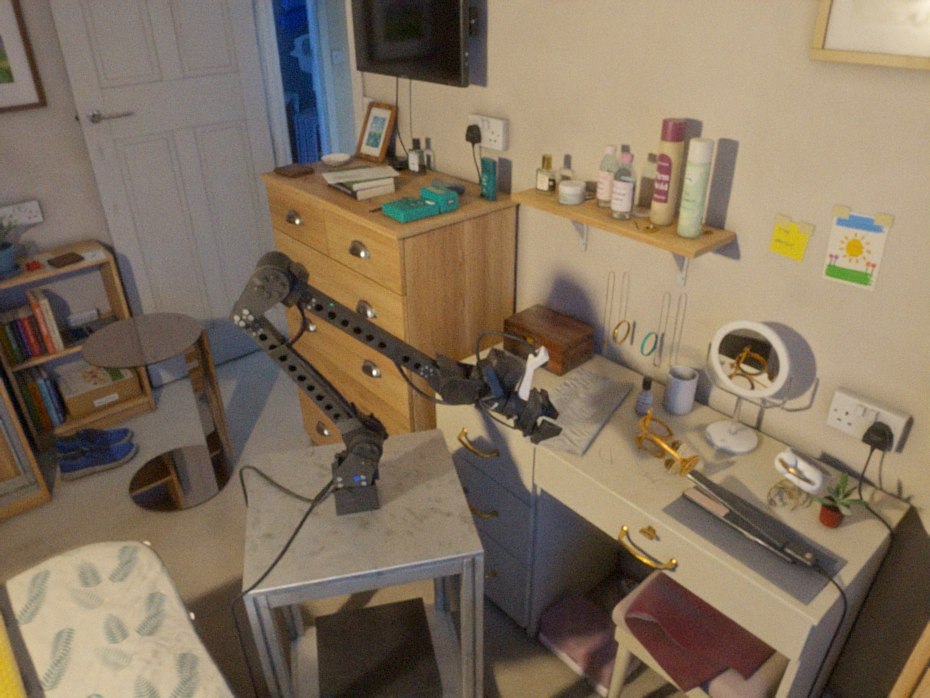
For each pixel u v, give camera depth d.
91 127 2.630
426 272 1.873
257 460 1.551
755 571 1.245
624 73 1.595
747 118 1.404
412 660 1.663
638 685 1.860
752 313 1.550
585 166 1.782
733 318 1.594
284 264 1.148
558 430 1.322
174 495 2.553
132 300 2.998
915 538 1.423
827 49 1.216
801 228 1.394
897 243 1.261
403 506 1.413
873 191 1.263
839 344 1.415
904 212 1.234
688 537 1.327
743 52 1.363
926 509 1.384
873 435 1.368
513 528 1.827
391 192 2.045
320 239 2.108
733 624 1.477
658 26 1.487
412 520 1.377
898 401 1.358
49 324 2.639
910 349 1.307
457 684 1.712
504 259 2.064
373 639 1.717
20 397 2.657
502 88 1.915
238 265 3.280
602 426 1.652
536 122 1.861
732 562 1.269
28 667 1.210
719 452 1.557
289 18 5.869
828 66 1.249
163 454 2.772
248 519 1.384
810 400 1.510
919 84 1.146
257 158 3.134
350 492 1.361
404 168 2.269
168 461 2.732
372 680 1.616
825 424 1.501
